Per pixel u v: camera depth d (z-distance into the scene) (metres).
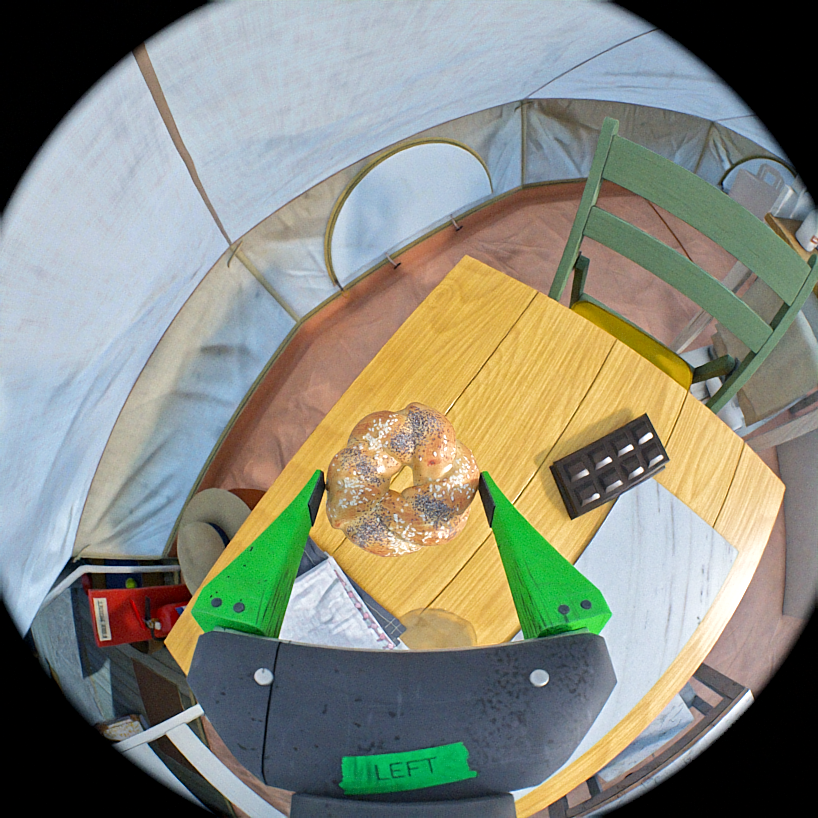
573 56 0.393
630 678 0.228
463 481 0.180
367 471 0.180
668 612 0.245
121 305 0.340
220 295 0.864
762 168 0.637
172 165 0.236
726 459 0.281
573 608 0.095
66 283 0.175
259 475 1.181
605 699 0.059
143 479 0.867
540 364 0.373
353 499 0.177
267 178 0.498
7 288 0.091
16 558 0.189
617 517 0.298
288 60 0.178
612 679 0.064
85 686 0.963
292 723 0.054
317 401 1.224
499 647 0.082
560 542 0.308
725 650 0.575
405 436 0.184
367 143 0.660
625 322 0.586
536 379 0.368
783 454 0.704
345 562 0.347
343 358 1.259
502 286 0.416
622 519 0.296
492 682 0.069
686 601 0.242
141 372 0.723
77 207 0.131
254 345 1.088
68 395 0.283
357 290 1.277
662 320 1.037
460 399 0.380
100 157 0.118
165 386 0.830
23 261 0.098
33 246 0.102
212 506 0.793
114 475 0.747
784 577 0.569
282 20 0.113
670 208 0.320
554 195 1.305
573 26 0.219
